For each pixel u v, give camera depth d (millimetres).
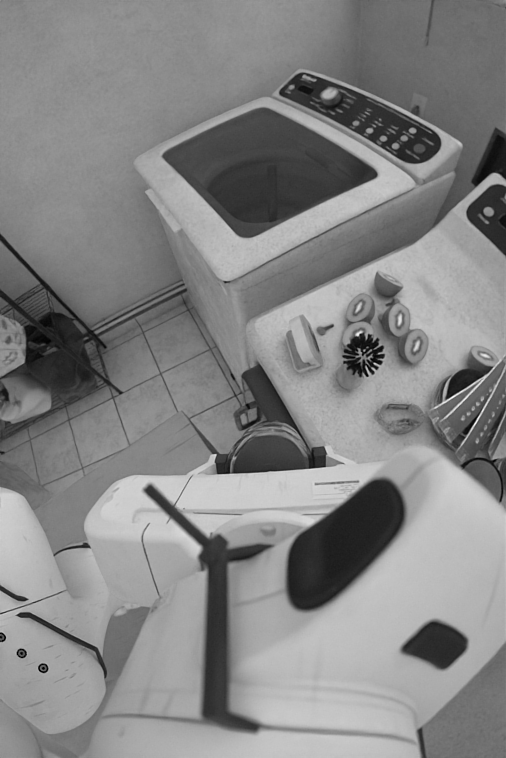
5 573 204
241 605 59
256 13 604
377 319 496
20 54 539
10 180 874
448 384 398
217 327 1169
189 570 119
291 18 629
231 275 602
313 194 1018
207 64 751
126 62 677
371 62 757
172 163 842
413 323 474
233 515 144
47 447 1661
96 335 1744
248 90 874
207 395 1553
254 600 59
